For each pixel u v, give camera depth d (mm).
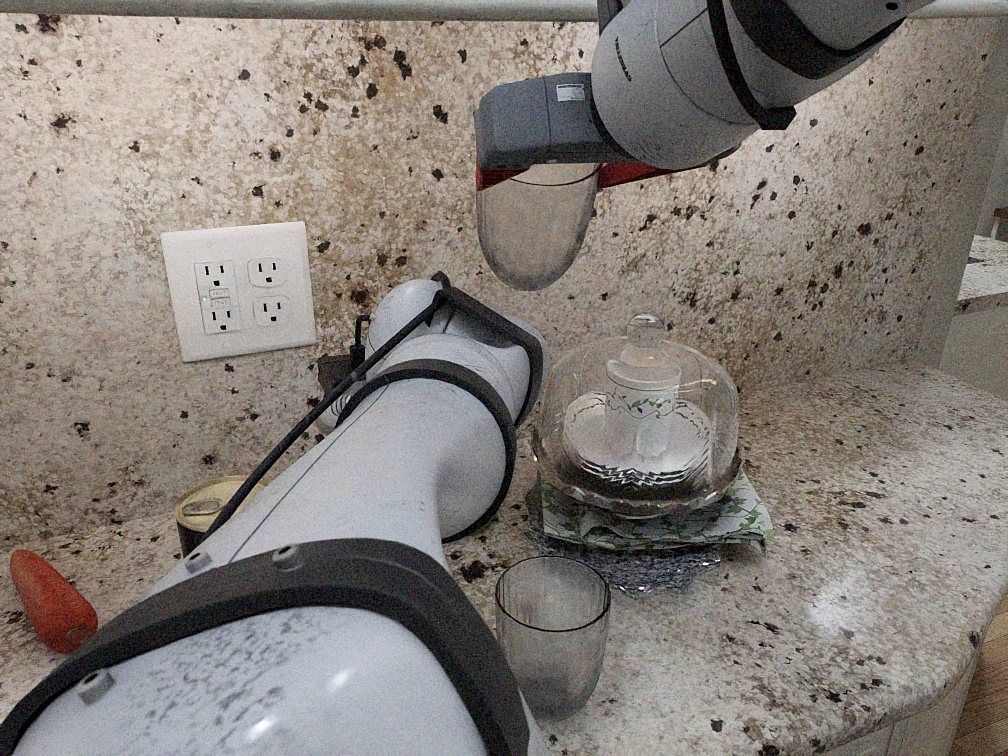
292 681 124
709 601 696
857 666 631
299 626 133
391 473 196
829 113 956
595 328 939
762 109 282
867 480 880
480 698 138
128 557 746
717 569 736
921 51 976
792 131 945
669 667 626
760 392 1081
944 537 787
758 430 982
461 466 258
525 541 772
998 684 1842
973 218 1158
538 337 442
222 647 133
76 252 688
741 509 752
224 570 154
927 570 740
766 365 1078
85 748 125
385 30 719
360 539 154
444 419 265
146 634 140
